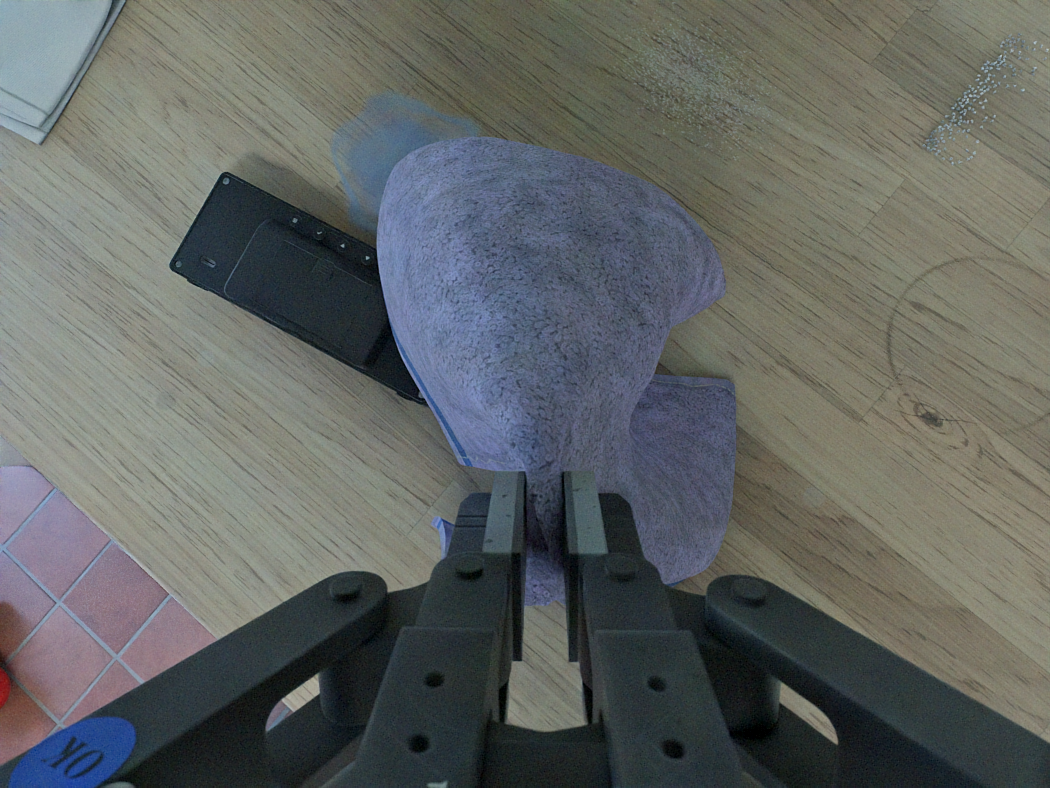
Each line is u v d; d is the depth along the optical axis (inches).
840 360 14.06
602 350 6.99
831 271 14.25
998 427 13.73
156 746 2.98
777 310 14.25
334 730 4.03
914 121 14.45
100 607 50.96
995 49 14.48
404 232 8.89
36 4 15.68
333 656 3.71
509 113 15.07
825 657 3.44
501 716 4.10
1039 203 14.11
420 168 9.78
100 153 15.62
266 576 14.41
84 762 2.90
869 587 13.59
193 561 14.55
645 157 14.76
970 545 13.55
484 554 4.43
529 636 13.93
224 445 14.75
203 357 14.98
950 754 2.88
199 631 50.32
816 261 14.30
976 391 13.83
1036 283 13.96
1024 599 13.39
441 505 14.32
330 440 14.61
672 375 14.26
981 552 13.52
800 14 14.84
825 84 14.65
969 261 14.09
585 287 7.48
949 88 14.47
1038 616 13.34
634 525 5.16
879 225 14.28
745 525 13.87
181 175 15.43
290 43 15.57
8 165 15.73
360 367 13.74
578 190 8.63
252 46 15.63
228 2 15.77
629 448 8.57
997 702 13.24
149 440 14.88
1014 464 13.64
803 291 14.25
